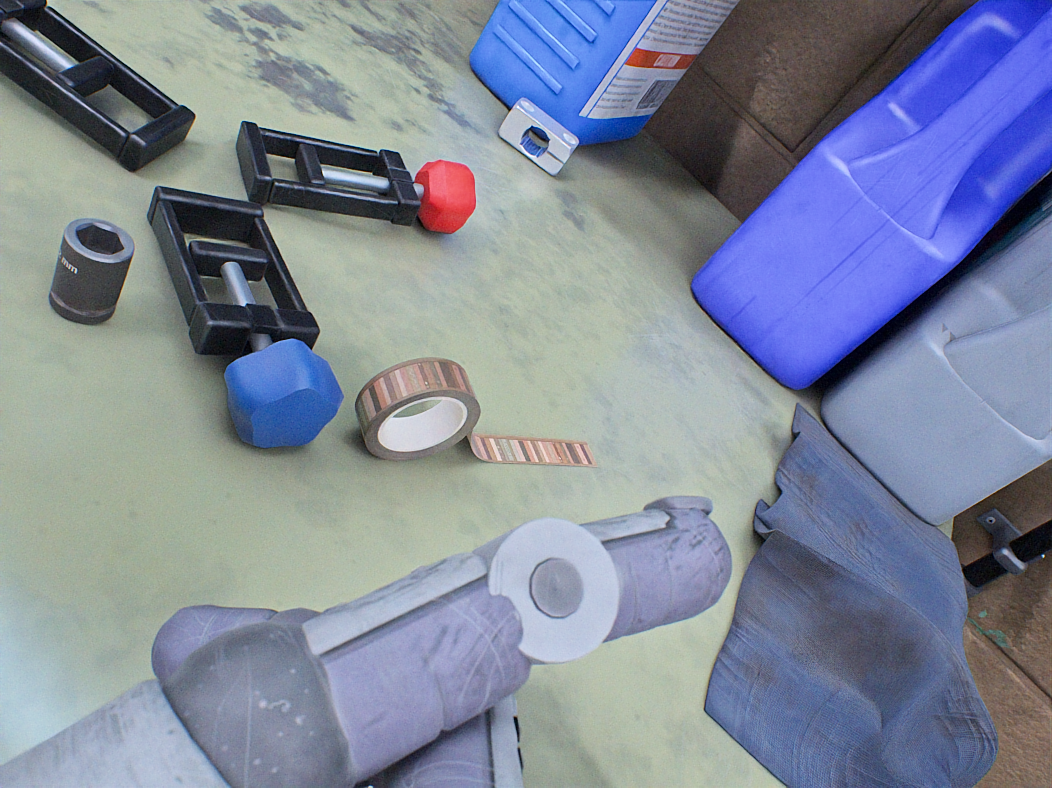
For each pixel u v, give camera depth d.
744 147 0.725
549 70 0.553
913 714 0.342
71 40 0.322
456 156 0.486
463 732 0.100
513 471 0.327
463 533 0.289
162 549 0.222
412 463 0.298
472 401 0.279
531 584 0.098
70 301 0.248
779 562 0.371
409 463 0.297
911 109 0.488
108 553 0.214
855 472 0.509
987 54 0.463
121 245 0.248
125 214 0.298
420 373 0.268
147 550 0.220
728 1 0.600
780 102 0.697
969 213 0.475
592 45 0.533
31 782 0.073
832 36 0.660
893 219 0.463
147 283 0.282
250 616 0.132
